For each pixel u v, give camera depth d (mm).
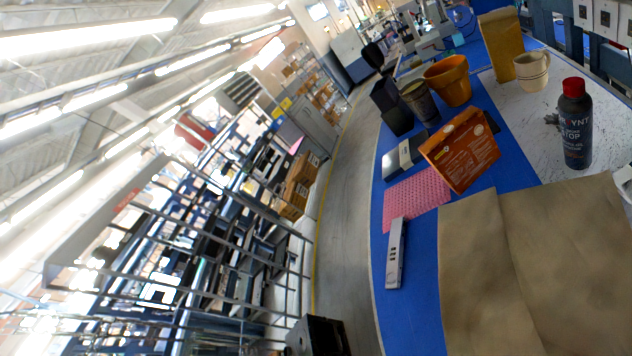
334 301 1175
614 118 508
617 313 302
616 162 439
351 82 3560
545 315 308
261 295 671
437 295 330
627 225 369
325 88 2146
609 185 403
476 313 312
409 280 344
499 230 381
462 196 427
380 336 293
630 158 442
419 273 351
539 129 505
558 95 573
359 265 1329
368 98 2950
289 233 1175
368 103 2817
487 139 413
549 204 400
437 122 564
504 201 411
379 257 370
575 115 313
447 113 589
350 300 1185
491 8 717
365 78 3799
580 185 415
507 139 498
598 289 322
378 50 1894
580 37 634
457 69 494
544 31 837
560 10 540
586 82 601
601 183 411
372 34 3432
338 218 1588
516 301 316
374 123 2369
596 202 395
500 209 403
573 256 350
